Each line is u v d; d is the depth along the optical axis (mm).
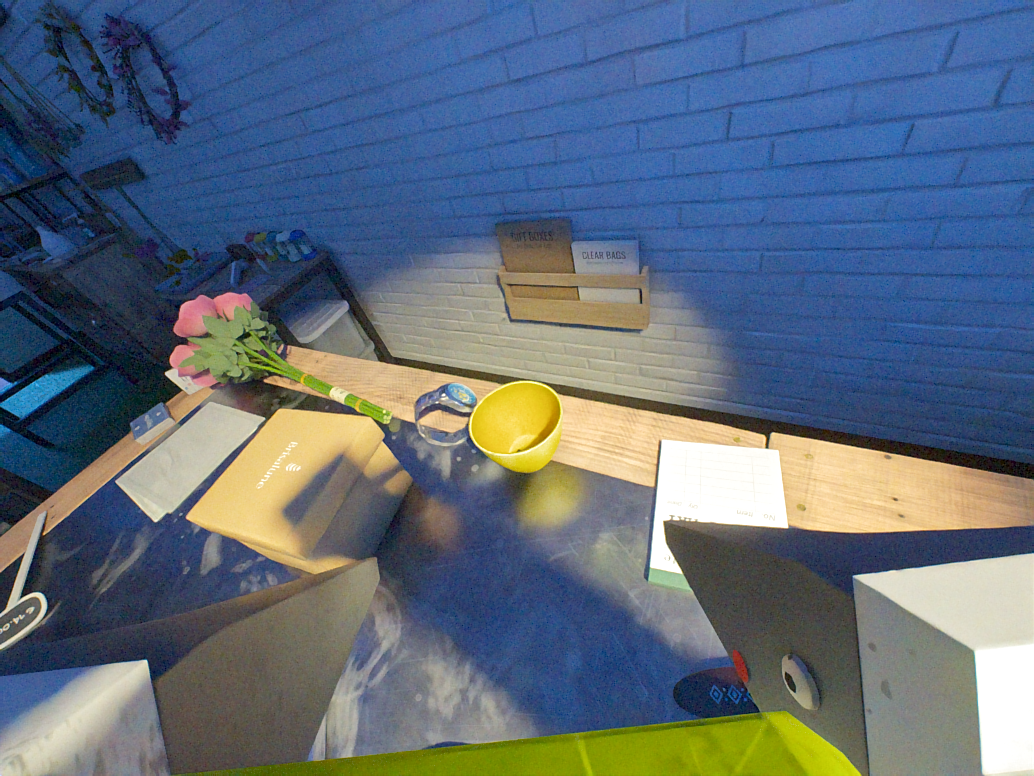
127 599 471
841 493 344
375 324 2074
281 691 62
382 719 319
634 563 350
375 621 375
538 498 419
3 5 1563
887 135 736
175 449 656
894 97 699
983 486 319
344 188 1464
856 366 1085
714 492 366
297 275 1653
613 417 466
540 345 1609
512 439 472
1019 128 660
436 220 1379
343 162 1372
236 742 52
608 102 898
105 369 2865
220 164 1683
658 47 794
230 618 58
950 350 952
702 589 80
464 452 489
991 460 1092
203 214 2042
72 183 2489
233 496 376
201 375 694
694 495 369
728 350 1230
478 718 303
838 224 873
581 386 1661
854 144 765
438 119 1107
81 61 1601
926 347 972
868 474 349
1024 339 869
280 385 714
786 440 390
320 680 72
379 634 366
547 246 1216
